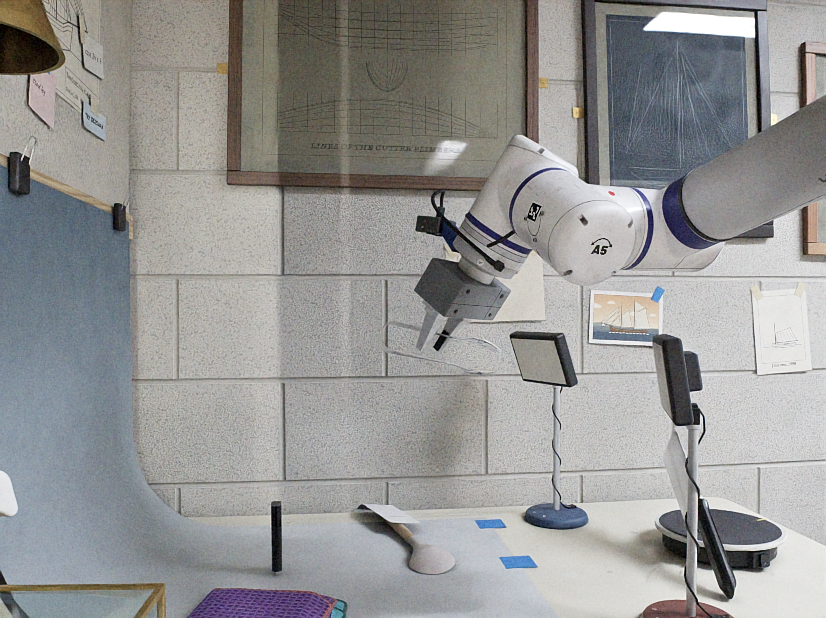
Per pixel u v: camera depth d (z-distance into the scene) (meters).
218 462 1.280
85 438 0.955
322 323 1.302
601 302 1.365
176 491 1.273
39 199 0.815
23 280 0.771
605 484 1.370
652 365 1.381
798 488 1.422
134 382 1.264
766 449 1.412
